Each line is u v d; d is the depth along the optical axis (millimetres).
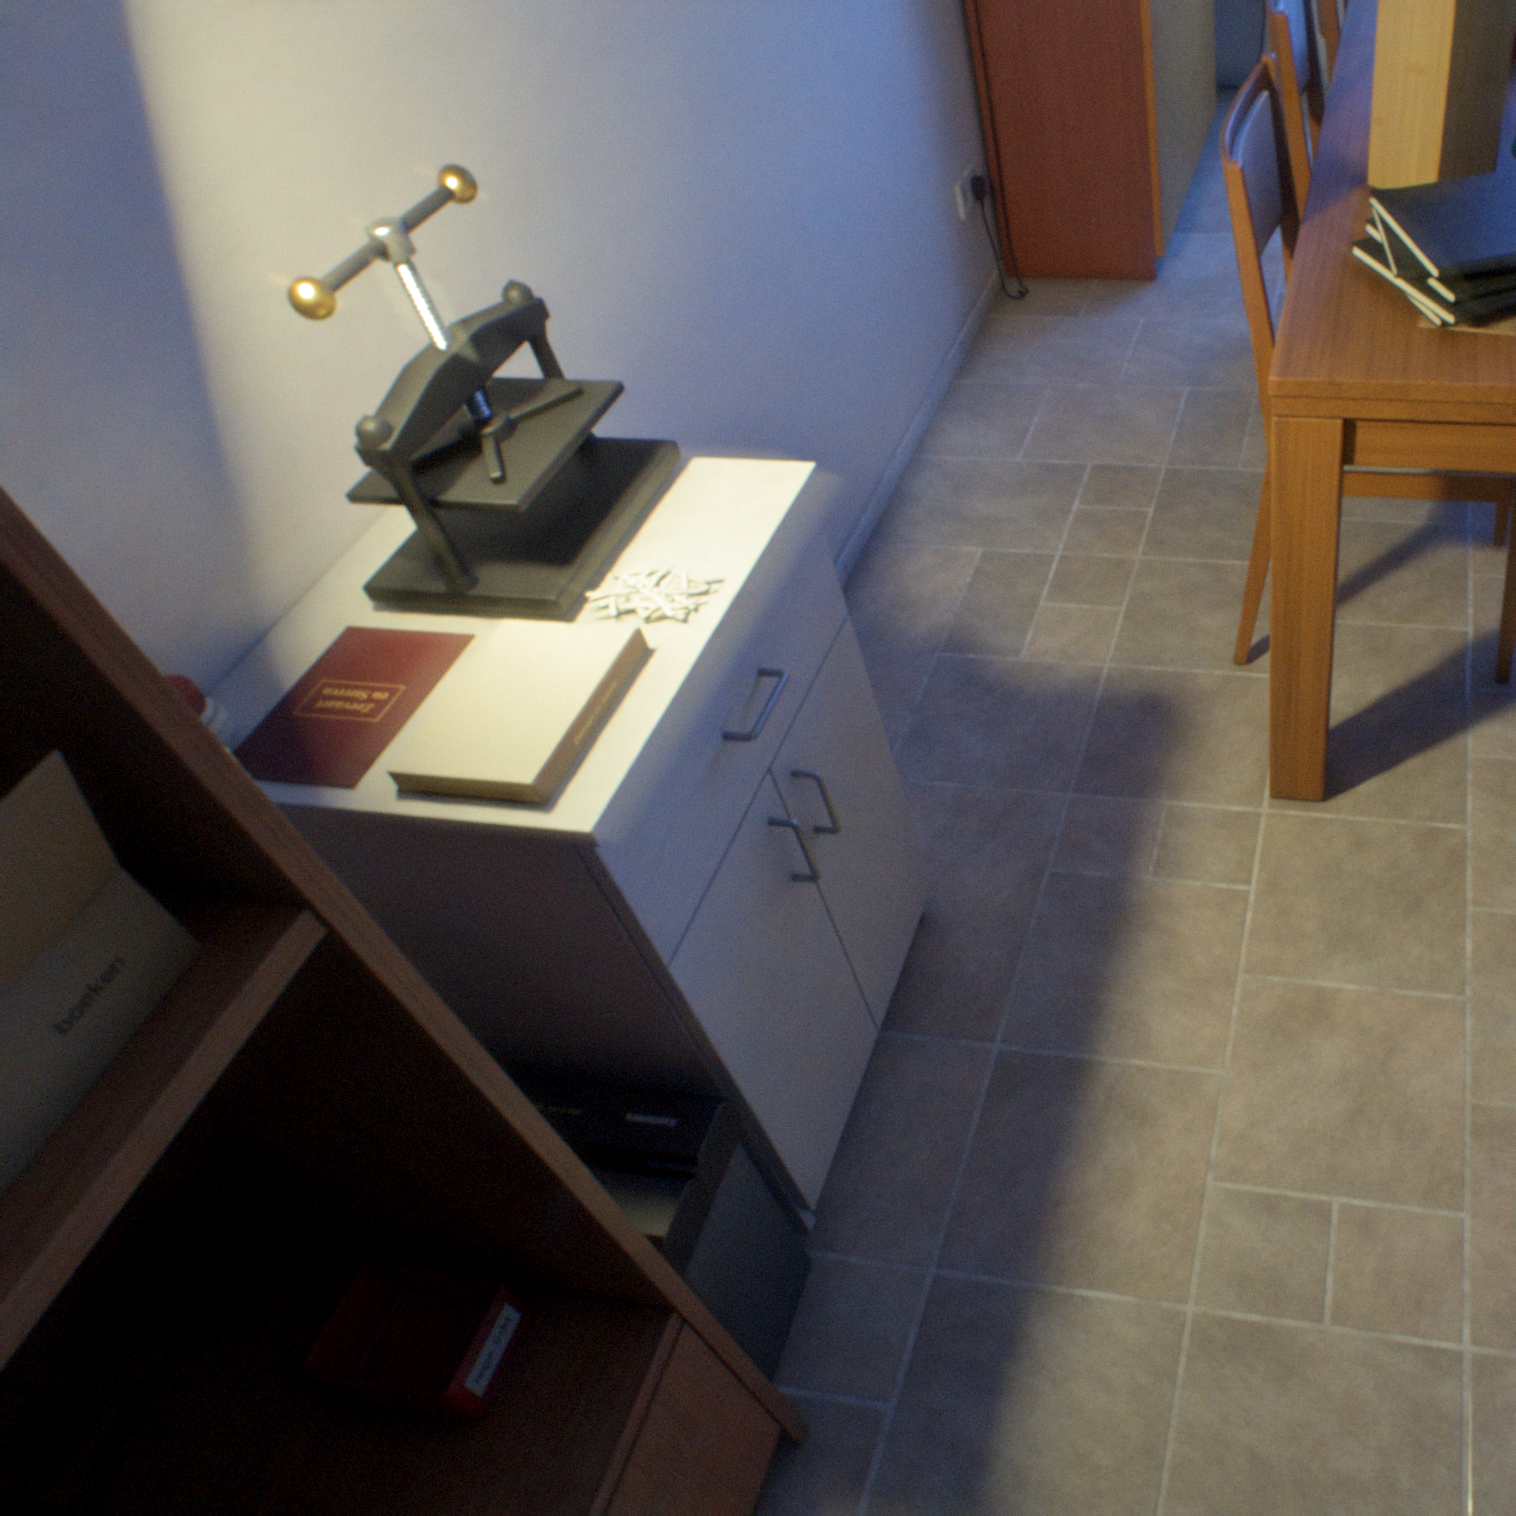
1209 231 3555
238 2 1158
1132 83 3021
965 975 1897
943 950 1931
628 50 1734
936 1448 1455
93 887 625
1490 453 1580
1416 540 2546
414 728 1136
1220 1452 1434
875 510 2683
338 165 1281
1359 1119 1701
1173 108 3280
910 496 2759
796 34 2196
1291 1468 1419
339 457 1313
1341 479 1646
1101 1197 1648
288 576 1263
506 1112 887
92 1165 606
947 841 2079
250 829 662
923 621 2467
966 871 2034
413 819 1067
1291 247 2135
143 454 1105
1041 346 3171
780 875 1417
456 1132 922
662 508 1349
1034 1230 1623
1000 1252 1607
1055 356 3133
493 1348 1099
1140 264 3347
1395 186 1853
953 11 2918
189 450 1147
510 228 1535
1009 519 2679
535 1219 1034
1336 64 2234
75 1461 1096
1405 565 2494
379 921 1216
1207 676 2311
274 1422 1108
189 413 1144
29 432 1011
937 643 2420
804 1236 1637
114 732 613
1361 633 2366
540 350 1299
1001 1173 1679
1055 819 2098
